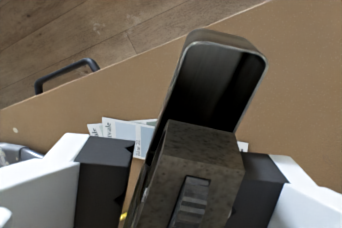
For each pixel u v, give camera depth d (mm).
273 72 259
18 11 1430
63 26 1339
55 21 1350
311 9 231
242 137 291
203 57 87
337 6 223
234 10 995
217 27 267
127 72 326
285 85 258
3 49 1566
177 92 93
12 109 438
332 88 242
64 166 55
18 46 1509
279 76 257
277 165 68
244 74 79
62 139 66
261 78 65
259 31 253
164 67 304
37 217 53
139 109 336
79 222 63
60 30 1354
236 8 990
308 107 255
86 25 1282
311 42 238
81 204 61
